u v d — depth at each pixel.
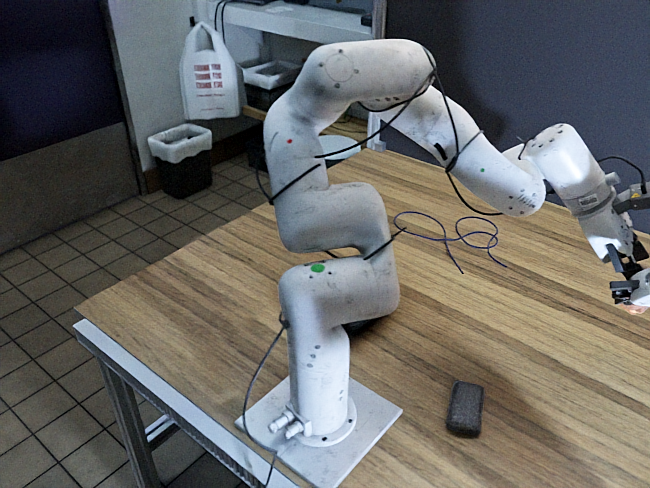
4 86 2.316
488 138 1.615
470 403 0.953
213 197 3.033
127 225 2.796
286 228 0.780
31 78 2.387
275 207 0.799
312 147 0.788
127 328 1.148
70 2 2.398
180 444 1.732
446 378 1.035
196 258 1.354
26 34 2.309
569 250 1.381
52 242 2.669
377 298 0.774
